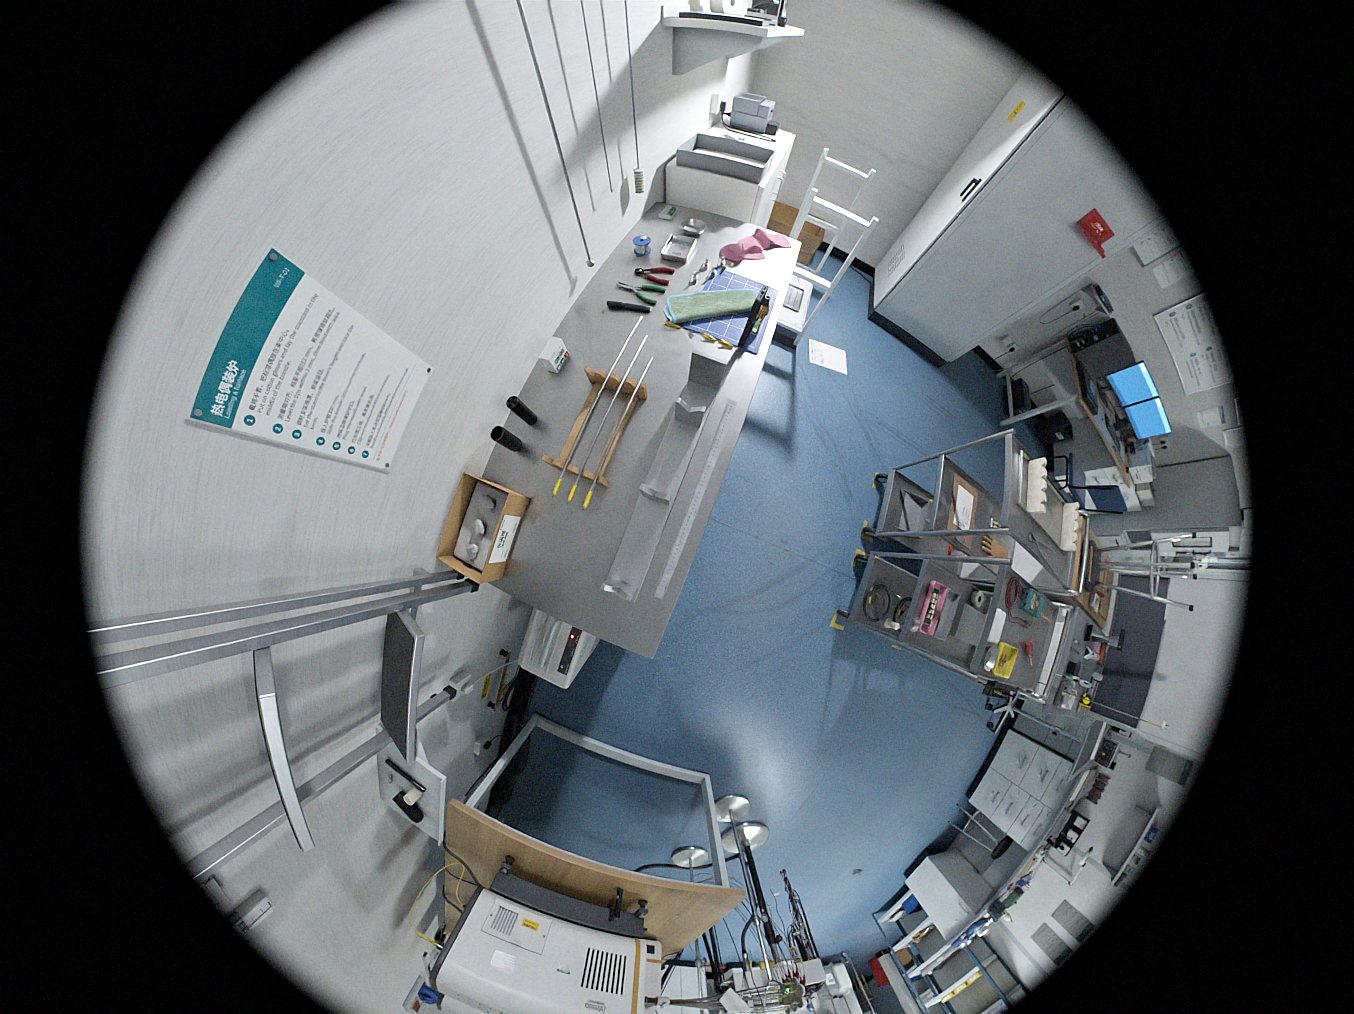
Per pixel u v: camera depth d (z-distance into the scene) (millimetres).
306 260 97
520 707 1347
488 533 555
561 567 595
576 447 608
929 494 1243
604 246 593
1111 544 1048
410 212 165
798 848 1278
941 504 908
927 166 547
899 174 683
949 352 1270
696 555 1392
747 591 1382
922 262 865
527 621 1235
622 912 505
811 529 1395
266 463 145
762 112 461
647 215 649
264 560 160
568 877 560
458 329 358
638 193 519
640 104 292
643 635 588
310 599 210
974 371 1452
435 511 489
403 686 342
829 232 1321
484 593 789
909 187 721
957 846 1137
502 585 594
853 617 1211
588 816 1310
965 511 902
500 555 555
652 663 1366
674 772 1286
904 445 1417
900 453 1415
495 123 151
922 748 1310
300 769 178
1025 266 481
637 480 603
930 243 742
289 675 193
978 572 1126
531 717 1350
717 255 636
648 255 637
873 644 1361
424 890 497
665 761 1335
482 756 1041
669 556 594
